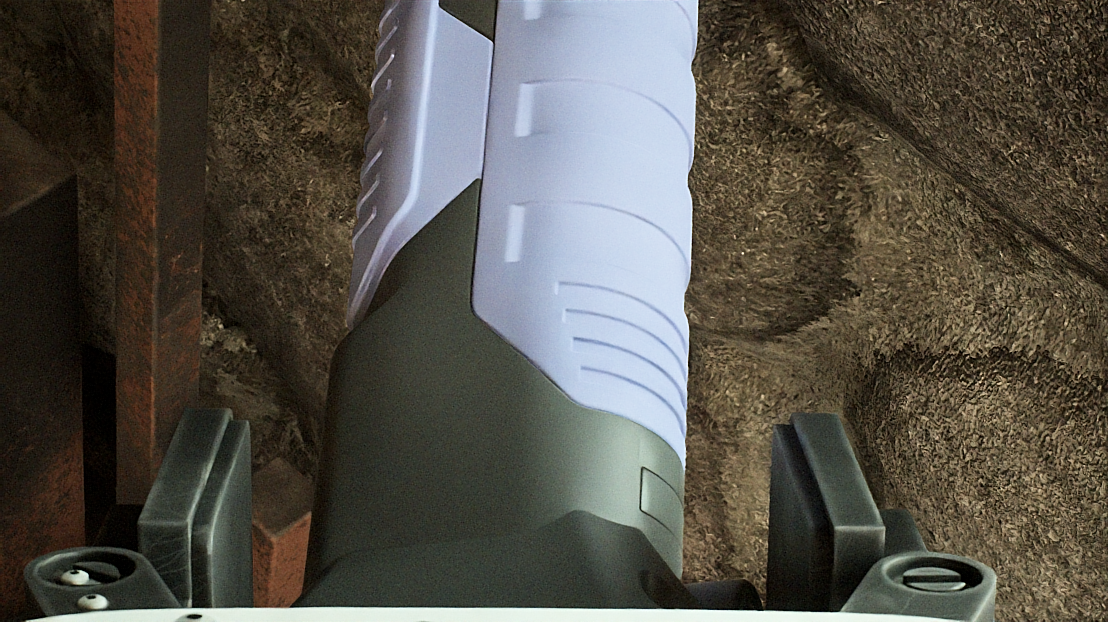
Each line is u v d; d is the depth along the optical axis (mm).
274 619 205
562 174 308
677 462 296
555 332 294
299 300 812
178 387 782
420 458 289
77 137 919
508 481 284
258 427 948
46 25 898
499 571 274
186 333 766
